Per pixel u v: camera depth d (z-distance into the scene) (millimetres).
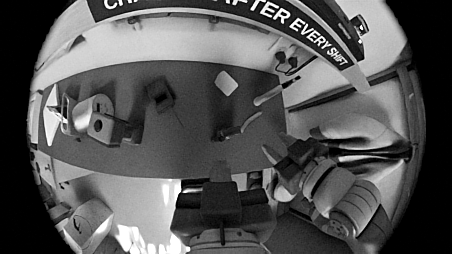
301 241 510
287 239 589
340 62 104
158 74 367
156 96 331
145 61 356
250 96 460
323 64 393
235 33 294
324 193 103
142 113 334
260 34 294
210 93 414
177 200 104
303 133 959
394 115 192
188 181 1149
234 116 427
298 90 711
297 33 80
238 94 446
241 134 425
